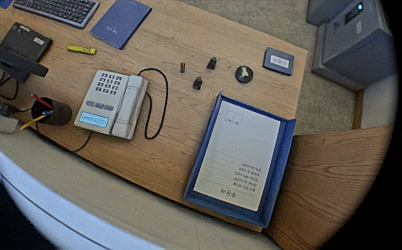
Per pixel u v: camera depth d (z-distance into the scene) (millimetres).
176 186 545
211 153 571
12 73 607
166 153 573
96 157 560
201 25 717
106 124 540
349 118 1367
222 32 710
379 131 305
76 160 547
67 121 580
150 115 606
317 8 1453
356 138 363
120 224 251
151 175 552
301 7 1679
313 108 1383
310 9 1596
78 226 237
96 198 374
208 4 1638
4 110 444
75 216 241
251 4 1658
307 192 445
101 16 715
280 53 675
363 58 1114
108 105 561
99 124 538
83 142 572
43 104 542
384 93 1123
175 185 546
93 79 601
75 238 230
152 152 572
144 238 241
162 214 440
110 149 570
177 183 548
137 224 343
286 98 640
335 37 1301
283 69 656
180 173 557
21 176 252
